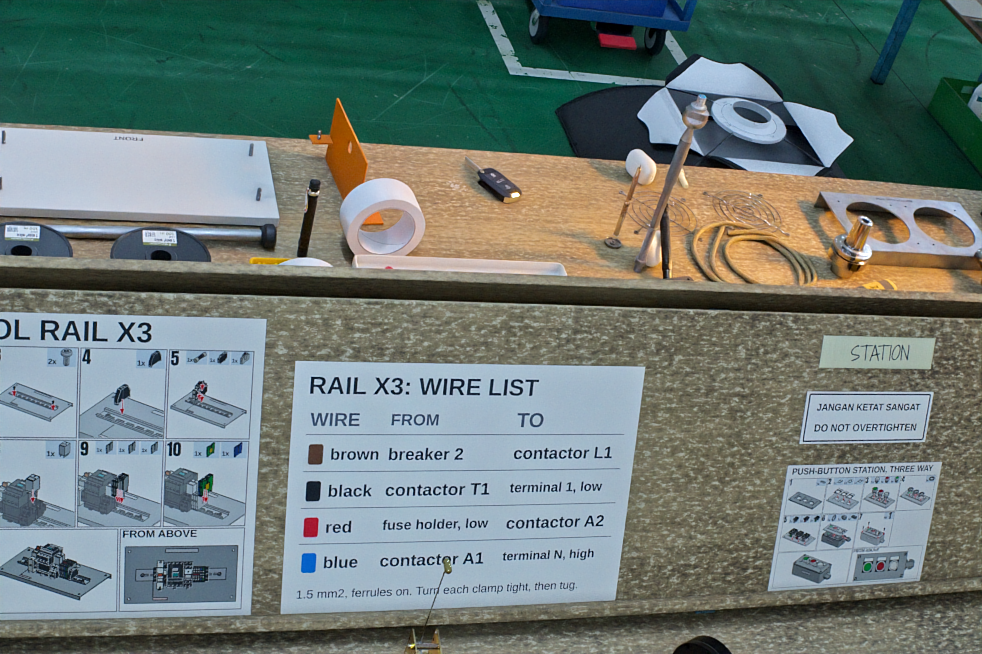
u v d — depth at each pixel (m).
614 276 1.953
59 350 1.201
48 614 1.254
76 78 3.476
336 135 1.952
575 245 1.990
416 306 1.300
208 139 1.945
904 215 2.240
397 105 3.741
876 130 4.350
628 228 2.058
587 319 1.360
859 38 4.909
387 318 1.294
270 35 3.880
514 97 3.930
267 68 3.733
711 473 1.449
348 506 1.325
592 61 4.226
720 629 1.486
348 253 1.846
